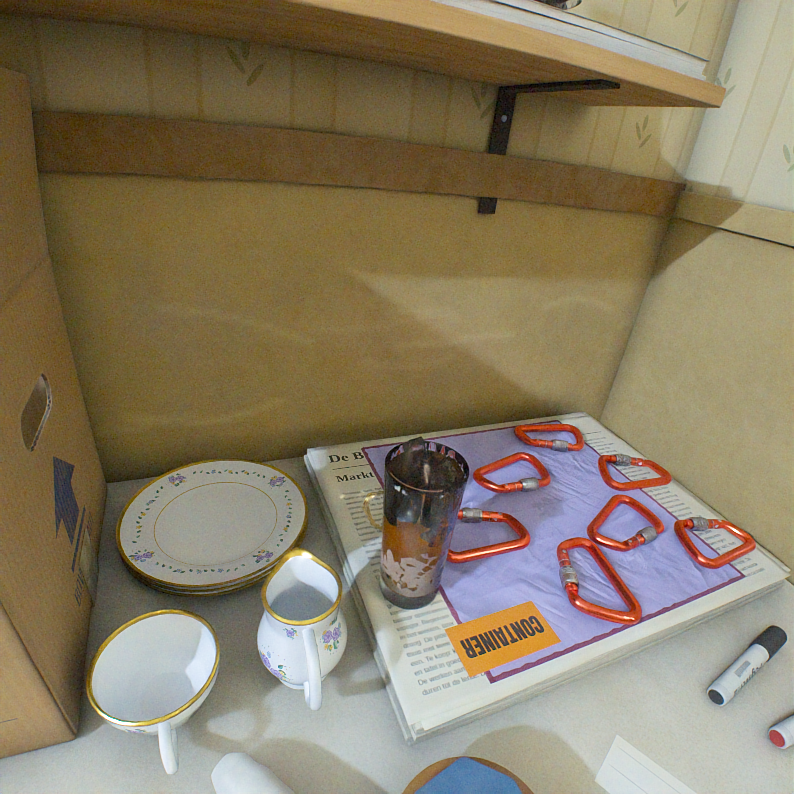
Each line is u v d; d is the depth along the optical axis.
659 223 0.720
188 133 0.433
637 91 0.422
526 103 0.548
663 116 0.626
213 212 0.483
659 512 0.596
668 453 0.775
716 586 0.493
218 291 0.525
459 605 0.443
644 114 0.613
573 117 0.579
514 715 0.385
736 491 0.672
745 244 0.623
